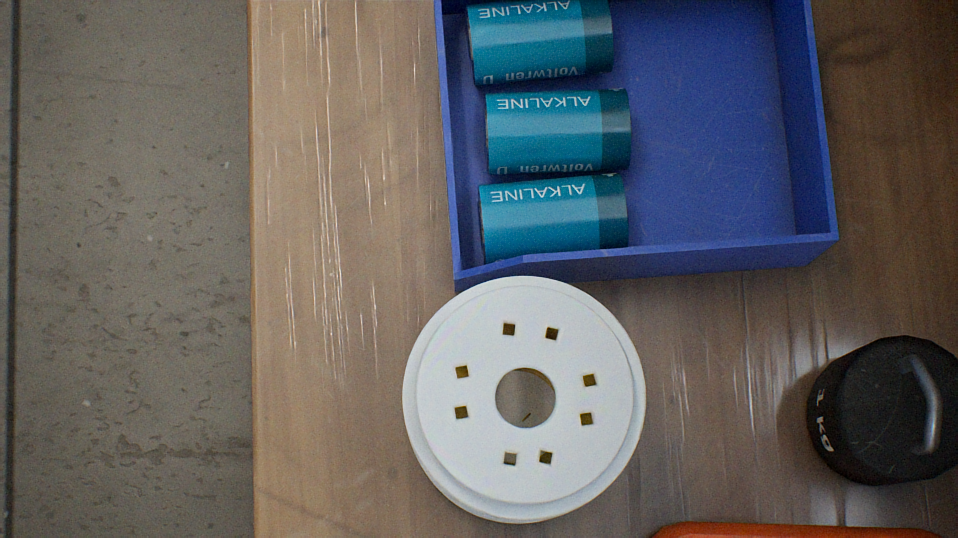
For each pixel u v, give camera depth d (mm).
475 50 639
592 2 644
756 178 663
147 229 1579
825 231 609
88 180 1589
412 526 639
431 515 640
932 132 669
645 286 657
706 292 657
